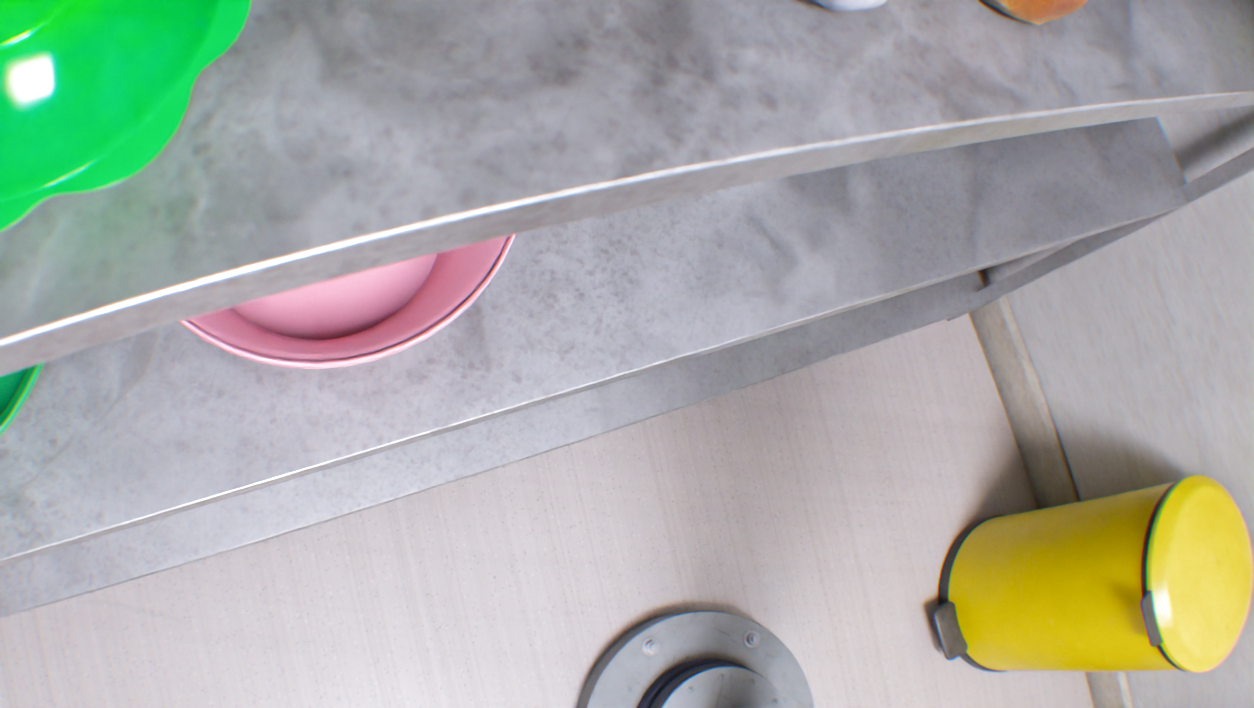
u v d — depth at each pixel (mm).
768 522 1325
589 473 1257
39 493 522
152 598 1023
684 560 1268
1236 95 423
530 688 1153
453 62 255
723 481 1318
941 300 1415
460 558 1170
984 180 868
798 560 1325
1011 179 884
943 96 318
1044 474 1472
